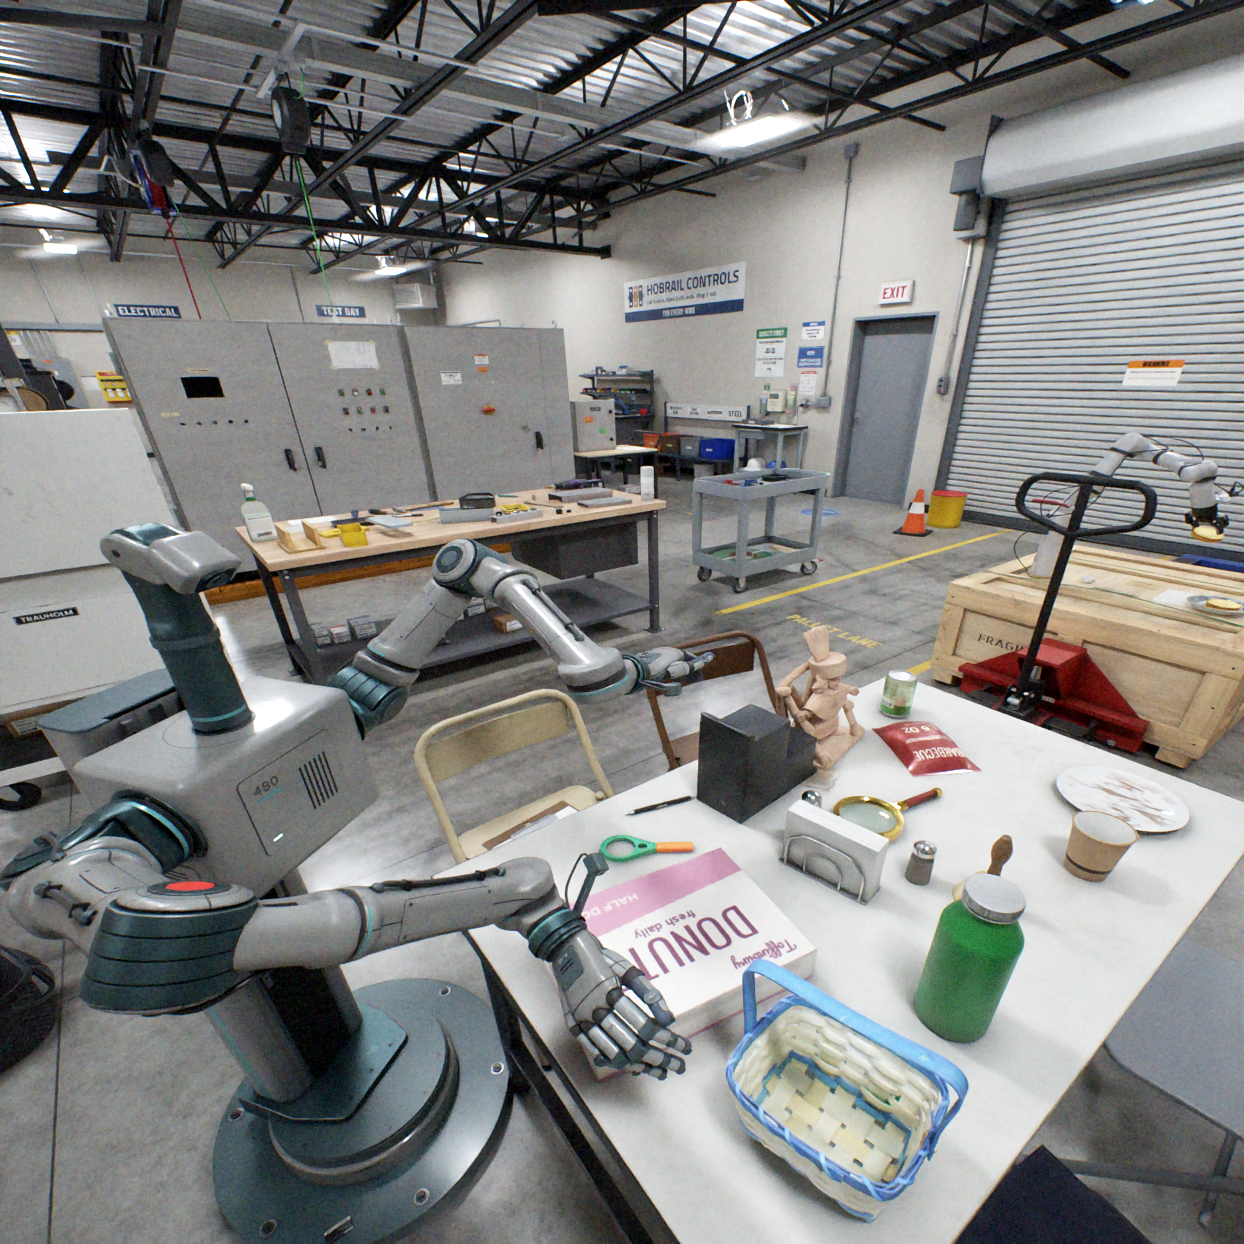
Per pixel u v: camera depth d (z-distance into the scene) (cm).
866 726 144.3
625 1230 96.9
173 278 1105.3
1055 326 507.3
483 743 149.6
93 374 1094.8
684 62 436.5
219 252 1126.6
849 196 604.4
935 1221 60.7
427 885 62.1
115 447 191.6
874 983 84.2
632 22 358.7
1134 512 507.7
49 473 185.7
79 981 159.3
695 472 832.8
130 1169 121.4
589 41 469.3
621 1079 73.3
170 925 44.2
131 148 527.5
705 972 79.0
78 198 583.3
